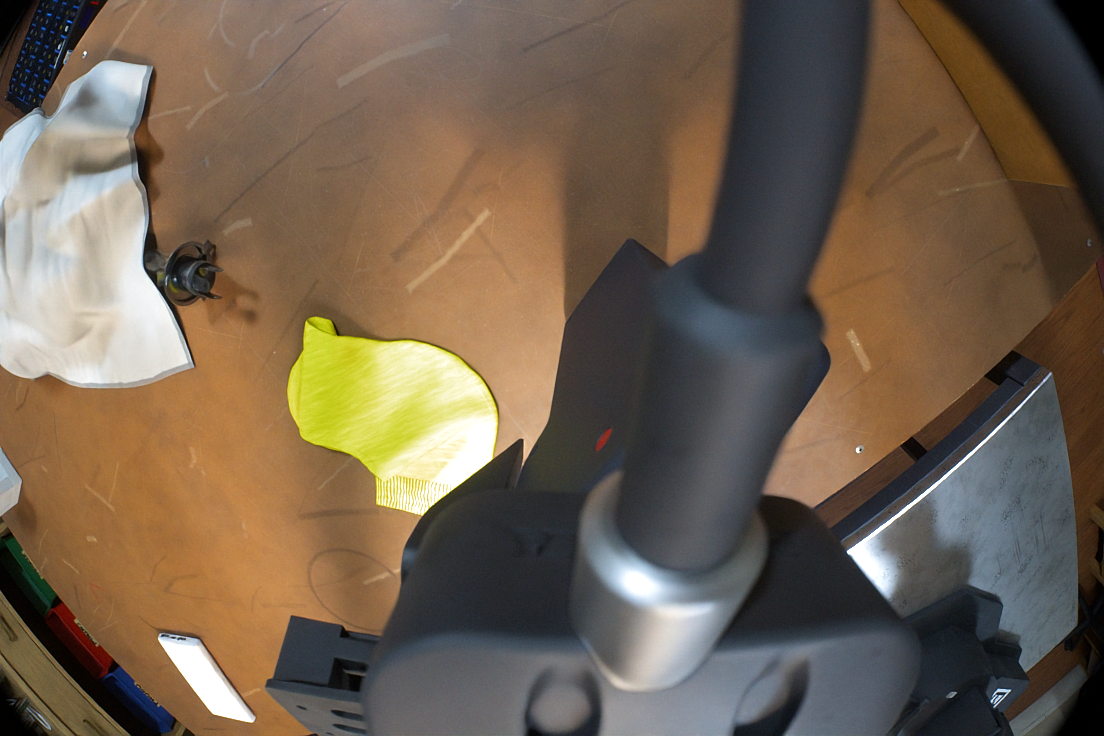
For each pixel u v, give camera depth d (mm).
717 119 284
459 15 274
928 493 370
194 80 290
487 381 342
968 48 215
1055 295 290
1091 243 271
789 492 353
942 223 287
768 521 51
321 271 328
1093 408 1156
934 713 354
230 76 289
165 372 358
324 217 317
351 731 122
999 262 289
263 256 327
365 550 391
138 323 347
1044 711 1545
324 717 116
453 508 56
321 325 331
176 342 348
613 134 292
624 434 118
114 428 382
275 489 382
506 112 292
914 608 409
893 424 332
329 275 328
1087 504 1265
